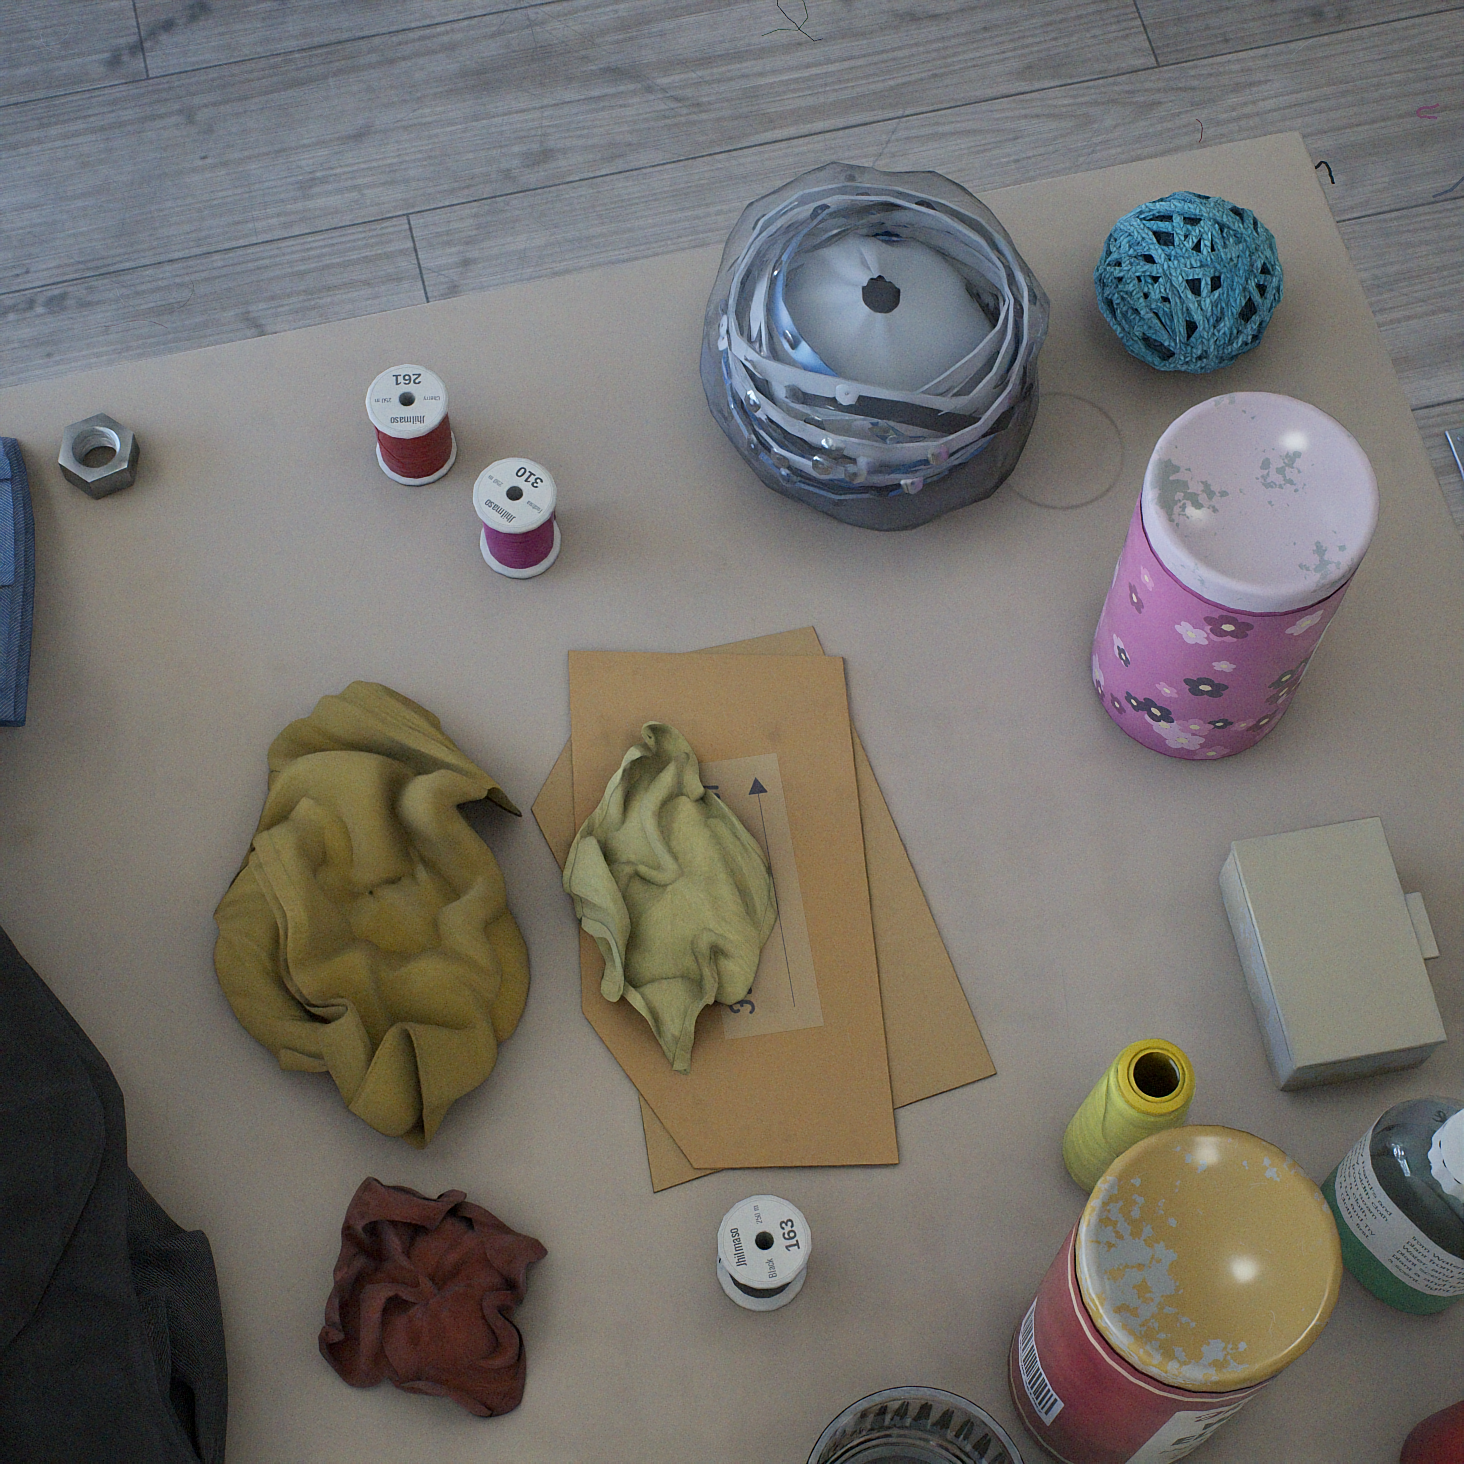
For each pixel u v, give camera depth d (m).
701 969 1.068
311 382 1.196
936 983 1.086
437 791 1.056
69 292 2.183
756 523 1.170
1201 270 1.145
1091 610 1.155
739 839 1.092
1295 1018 1.046
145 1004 1.081
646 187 2.230
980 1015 1.083
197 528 1.166
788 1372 1.026
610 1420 1.018
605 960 1.083
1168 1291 0.825
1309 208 1.238
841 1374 1.026
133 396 1.192
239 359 1.200
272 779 1.105
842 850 1.107
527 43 2.286
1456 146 2.255
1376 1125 0.994
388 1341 1.011
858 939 1.092
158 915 1.096
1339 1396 1.025
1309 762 1.128
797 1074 1.069
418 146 2.243
